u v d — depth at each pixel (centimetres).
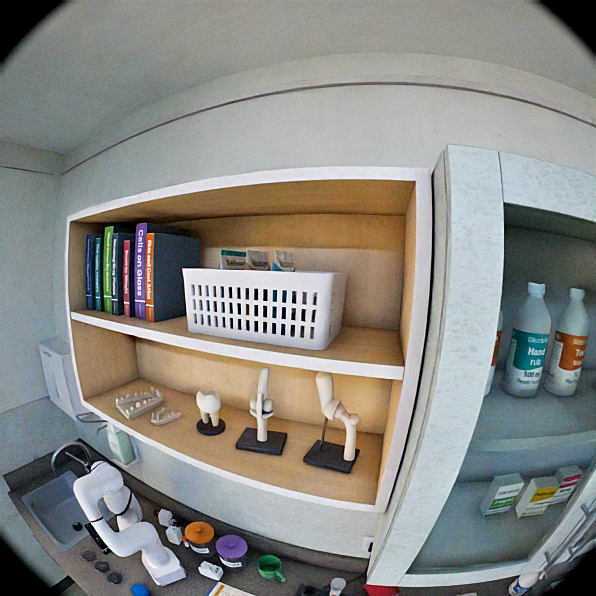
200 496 80.3
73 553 44.5
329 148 55.6
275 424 61.8
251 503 73.2
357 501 37.0
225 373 68.4
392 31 39.6
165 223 69.6
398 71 48.0
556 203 18.4
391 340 46.3
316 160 56.8
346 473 44.6
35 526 45.4
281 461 48.0
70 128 69.3
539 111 38.3
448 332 23.4
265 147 59.8
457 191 21.8
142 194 42.5
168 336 43.8
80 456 103.0
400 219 52.4
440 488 24.6
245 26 40.6
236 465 45.5
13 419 69.8
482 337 22.4
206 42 44.7
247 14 36.4
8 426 66.0
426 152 49.6
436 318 27.1
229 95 59.6
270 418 64.5
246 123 60.6
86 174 82.9
